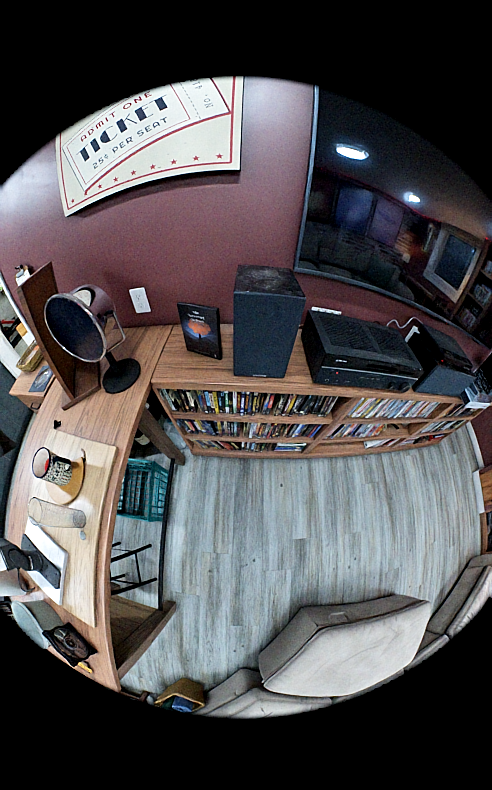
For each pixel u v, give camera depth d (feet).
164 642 1.448
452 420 2.668
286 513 3.393
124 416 1.631
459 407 2.286
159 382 1.881
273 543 3.040
